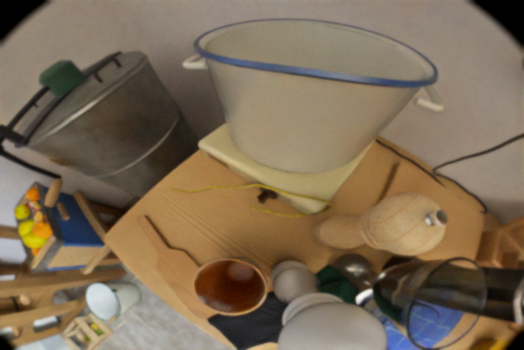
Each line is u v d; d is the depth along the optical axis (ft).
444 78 0.509
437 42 0.378
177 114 1.543
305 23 0.491
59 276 1.605
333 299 0.296
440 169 0.987
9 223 1.425
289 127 0.444
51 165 1.773
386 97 0.297
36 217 1.373
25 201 1.472
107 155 1.089
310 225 0.899
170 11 0.871
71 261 1.538
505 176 0.592
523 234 0.476
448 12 0.220
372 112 0.351
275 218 0.924
